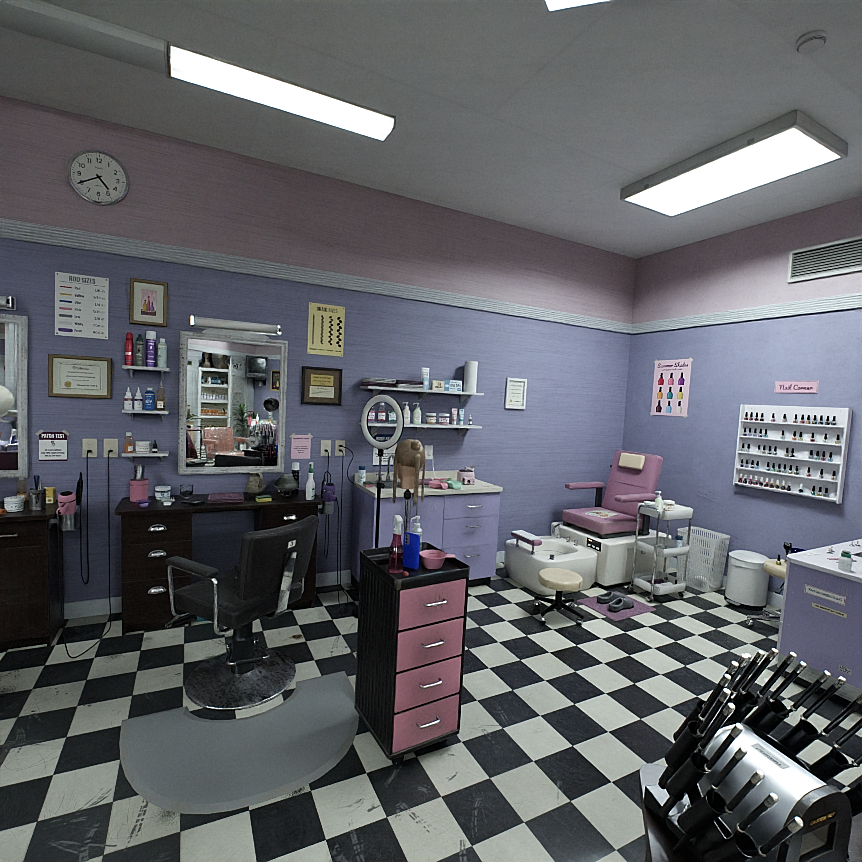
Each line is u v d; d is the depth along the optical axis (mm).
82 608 3151
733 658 3057
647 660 2991
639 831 1752
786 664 888
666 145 2970
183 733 2126
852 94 2372
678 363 4784
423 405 4208
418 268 4073
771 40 2066
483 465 4556
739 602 3879
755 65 2226
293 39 2231
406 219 3984
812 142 2688
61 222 2935
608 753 2157
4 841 1563
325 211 3675
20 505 2719
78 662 2636
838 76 2253
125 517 2889
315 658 2830
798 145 2729
